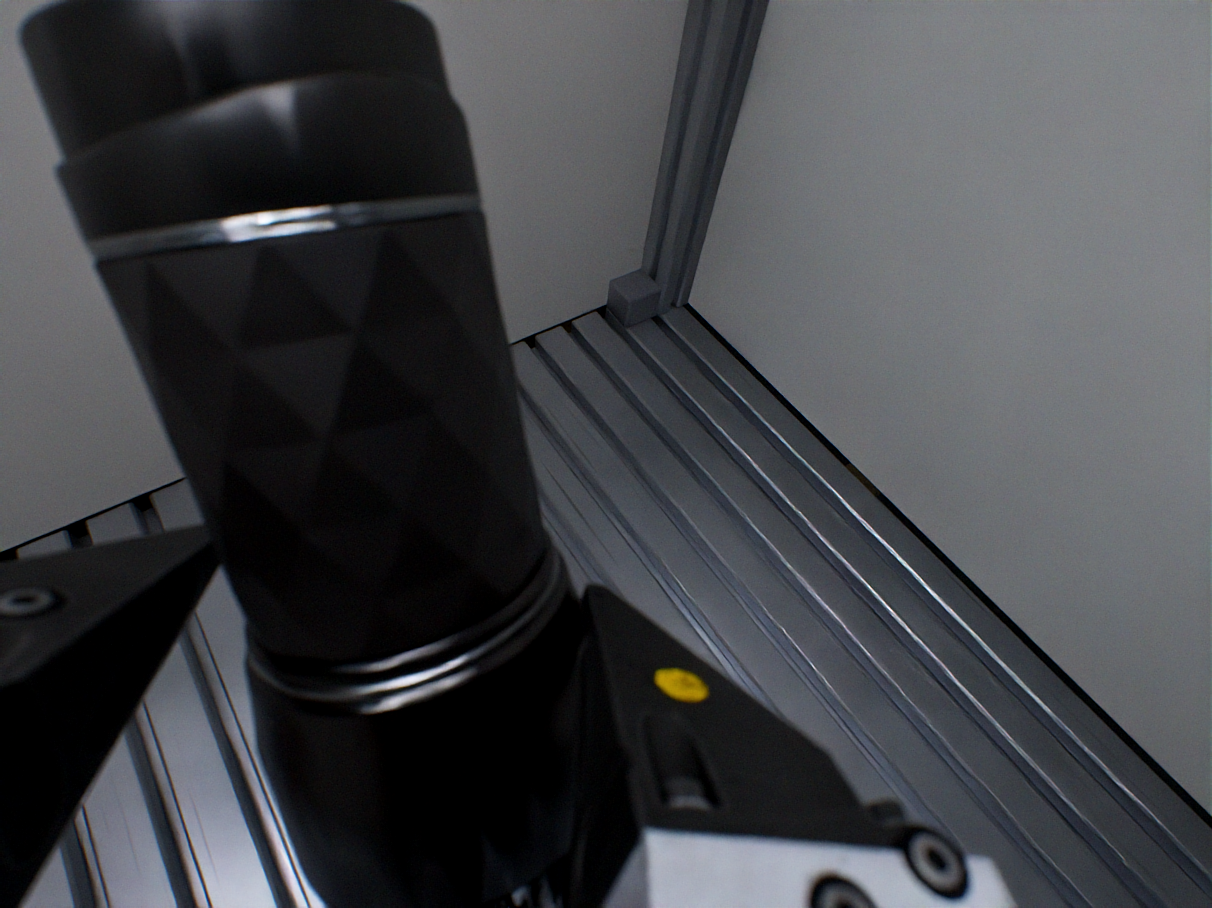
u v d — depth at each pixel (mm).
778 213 379
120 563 95
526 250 390
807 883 66
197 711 295
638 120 367
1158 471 271
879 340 360
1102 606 320
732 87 352
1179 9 206
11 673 69
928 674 346
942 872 70
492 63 291
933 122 284
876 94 299
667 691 95
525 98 314
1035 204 265
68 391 285
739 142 380
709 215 424
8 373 265
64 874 256
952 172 287
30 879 77
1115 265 251
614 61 329
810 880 66
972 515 360
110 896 254
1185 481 264
